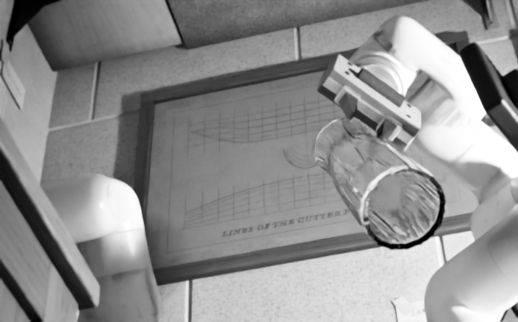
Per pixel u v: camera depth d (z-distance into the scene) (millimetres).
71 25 2131
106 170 2029
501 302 1185
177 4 2113
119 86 2175
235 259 1805
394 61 1332
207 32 2168
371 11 2156
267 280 1787
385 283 1736
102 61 2237
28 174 764
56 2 2088
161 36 2168
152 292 1424
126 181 2000
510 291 1171
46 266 800
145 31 2156
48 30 2136
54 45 2165
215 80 2098
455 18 2101
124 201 1406
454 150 1396
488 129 1424
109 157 2050
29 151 2020
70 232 1332
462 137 1390
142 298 1410
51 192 1332
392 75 1298
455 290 1194
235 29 2168
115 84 2182
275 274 1792
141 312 1407
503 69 1986
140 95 2144
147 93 2115
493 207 1373
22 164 756
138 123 2093
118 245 1407
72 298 840
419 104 1385
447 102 1367
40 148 2079
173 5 2114
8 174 745
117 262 1406
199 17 2140
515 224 1162
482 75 1082
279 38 2168
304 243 1797
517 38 2031
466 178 1426
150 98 2103
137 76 2183
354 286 1744
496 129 1896
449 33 2077
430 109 1376
